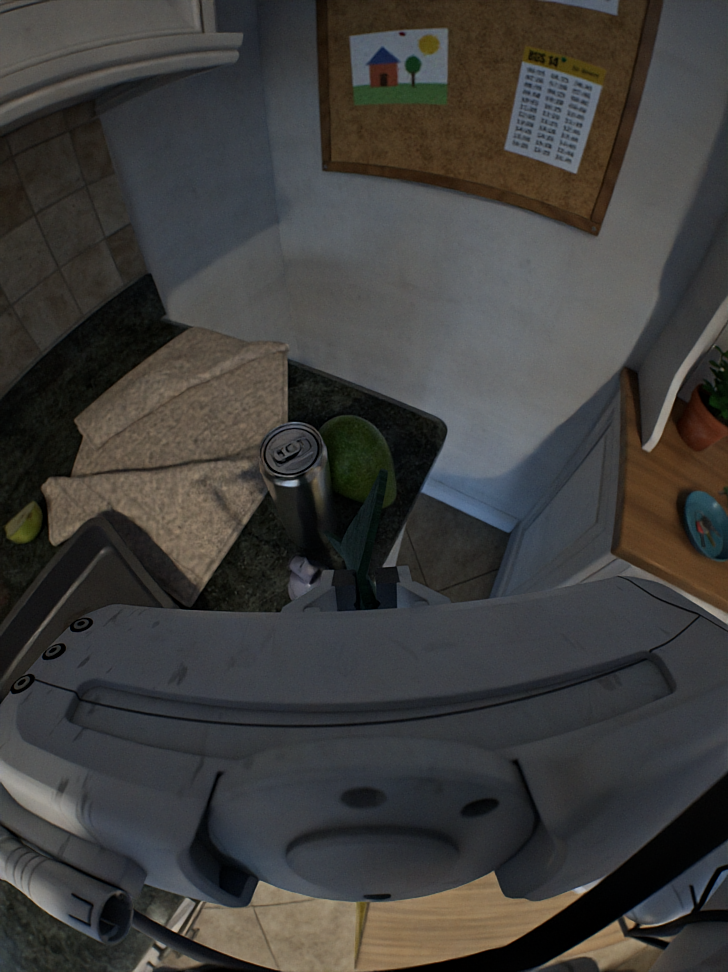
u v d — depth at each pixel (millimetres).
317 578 297
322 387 518
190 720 61
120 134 359
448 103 441
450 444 1193
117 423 455
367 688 69
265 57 460
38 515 363
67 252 397
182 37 149
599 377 726
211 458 443
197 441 458
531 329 741
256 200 724
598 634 75
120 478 401
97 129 315
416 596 122
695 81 197
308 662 78
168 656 78
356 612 100
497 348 830
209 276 726
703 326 389
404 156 562
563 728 53
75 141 297
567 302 645
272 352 551
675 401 610
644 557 425
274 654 81
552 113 374
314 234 820
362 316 967
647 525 452
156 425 475
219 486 416
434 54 370
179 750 52
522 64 328
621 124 323
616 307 587
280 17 372
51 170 294
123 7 96
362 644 84
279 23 385
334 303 977
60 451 455
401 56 392
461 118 455
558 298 650
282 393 506
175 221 567
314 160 650
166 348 575
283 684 71
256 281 877
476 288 737
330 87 486
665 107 263
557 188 476
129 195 448
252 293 887
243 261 798
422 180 583
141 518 389
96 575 351
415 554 1335
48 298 404
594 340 670
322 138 584
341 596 135
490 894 244
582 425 851
